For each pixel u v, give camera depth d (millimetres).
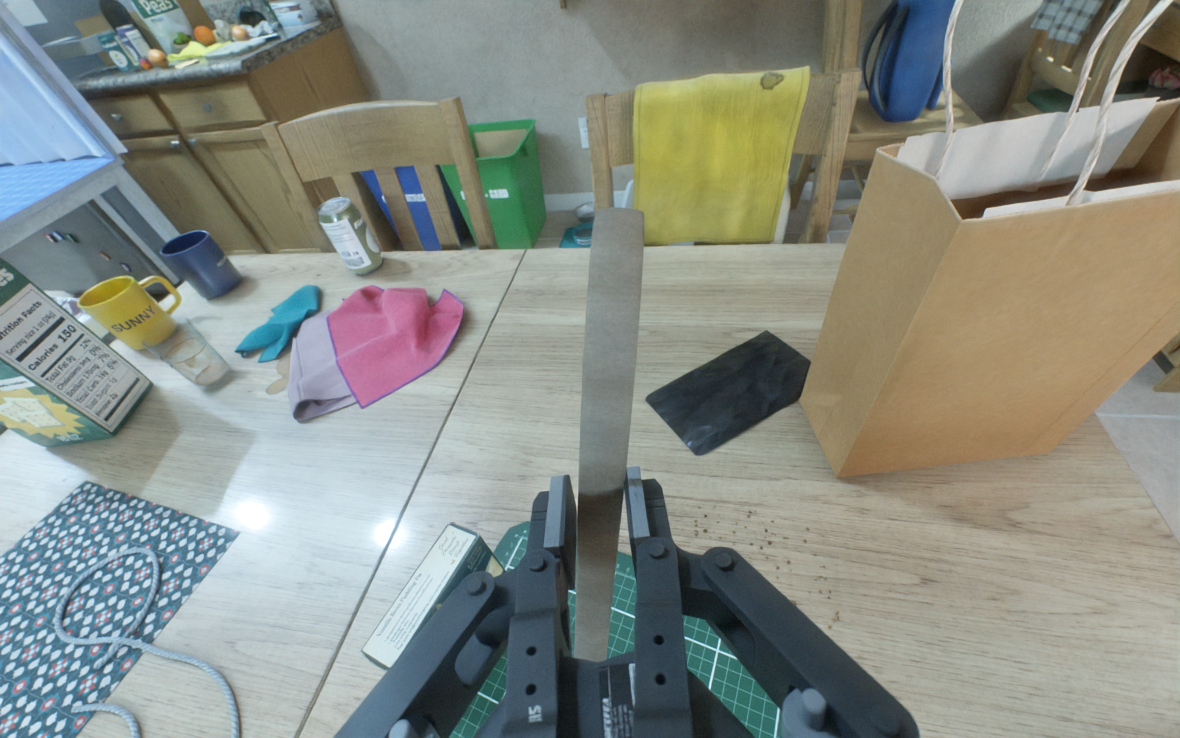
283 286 874
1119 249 281
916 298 314
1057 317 319
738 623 138
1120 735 318
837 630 382
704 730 101
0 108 1454
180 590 488
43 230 2125
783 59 1824
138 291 765
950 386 367
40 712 427
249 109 1718
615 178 2301
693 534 451
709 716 103
